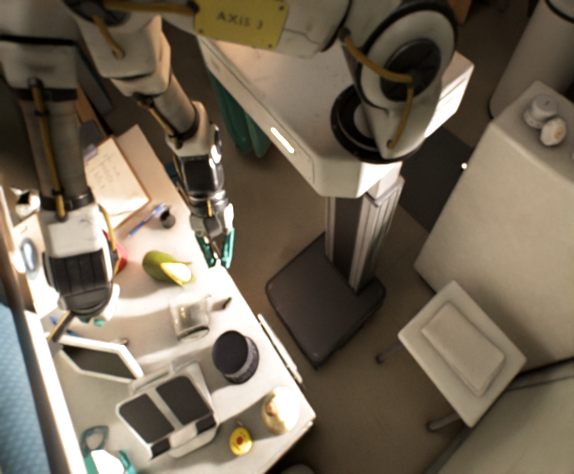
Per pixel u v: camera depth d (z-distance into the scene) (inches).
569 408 34.93
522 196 35.72
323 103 17.63
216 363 27.49
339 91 17.88
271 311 67.94
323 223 75.02
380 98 13.14
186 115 17.56
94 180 40.81
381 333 64.15
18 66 11.16
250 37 11.20
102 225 37.96
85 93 81.57
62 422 13.58
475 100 85.53
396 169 33.40
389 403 59.06
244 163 83.98
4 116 63.74
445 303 46.52
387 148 14.71
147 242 36.67
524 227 37.60
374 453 56.15
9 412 11.61
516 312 46.19
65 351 28.51
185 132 18.41
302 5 10.11
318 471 55.84
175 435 28.34
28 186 56.20
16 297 15.81
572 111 34.23
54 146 12.76
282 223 75.99
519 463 34.68
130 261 35.90
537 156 32.42
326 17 10.46
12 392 12.11
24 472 10.86
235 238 75.54
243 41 11.36
